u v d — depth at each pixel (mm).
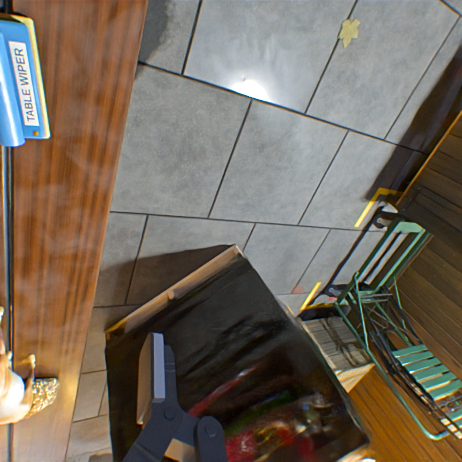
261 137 1401
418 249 2382
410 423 2371
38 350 586
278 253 1952
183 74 1119
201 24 1045
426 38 1427
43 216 435
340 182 1783
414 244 2302
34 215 430
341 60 1326
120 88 378
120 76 370
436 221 1743
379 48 1363
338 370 2169
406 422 2399
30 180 400
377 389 2616
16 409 469
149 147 1229
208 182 1436
